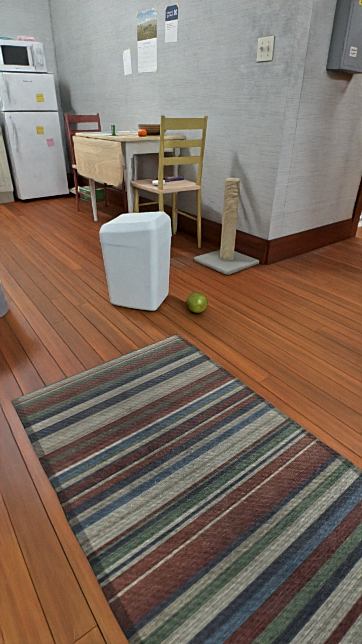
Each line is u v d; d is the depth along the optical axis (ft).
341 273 7.494
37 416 3.880
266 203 7.293
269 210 7.287
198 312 5.826
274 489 3.167
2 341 5.141
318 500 3.073
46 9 12.170
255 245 7.811
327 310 6.080
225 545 2.742
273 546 2.737
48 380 4.423
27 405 4.022
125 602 2.396
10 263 7.720
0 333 5.322
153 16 8.198
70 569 2.584
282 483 3.219
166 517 2.934
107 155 8.218
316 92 6.576
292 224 7.849
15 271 7.345
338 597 2.427
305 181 7.494
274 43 6.038
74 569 2.585
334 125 7.302
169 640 2.215
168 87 8.572
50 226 10.158
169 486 3.183
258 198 7.420
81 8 10.584
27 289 6.623
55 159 12.632
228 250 7.600
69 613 2.342
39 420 3.831
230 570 2.586
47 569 2.578
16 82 10.922
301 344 5.185
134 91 9.729
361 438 3.691
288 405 4.107
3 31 11.722
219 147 7.853
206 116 7.190
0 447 3.528
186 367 4.666
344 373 4.620
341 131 7.528
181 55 7.890
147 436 3.674
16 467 3.334
